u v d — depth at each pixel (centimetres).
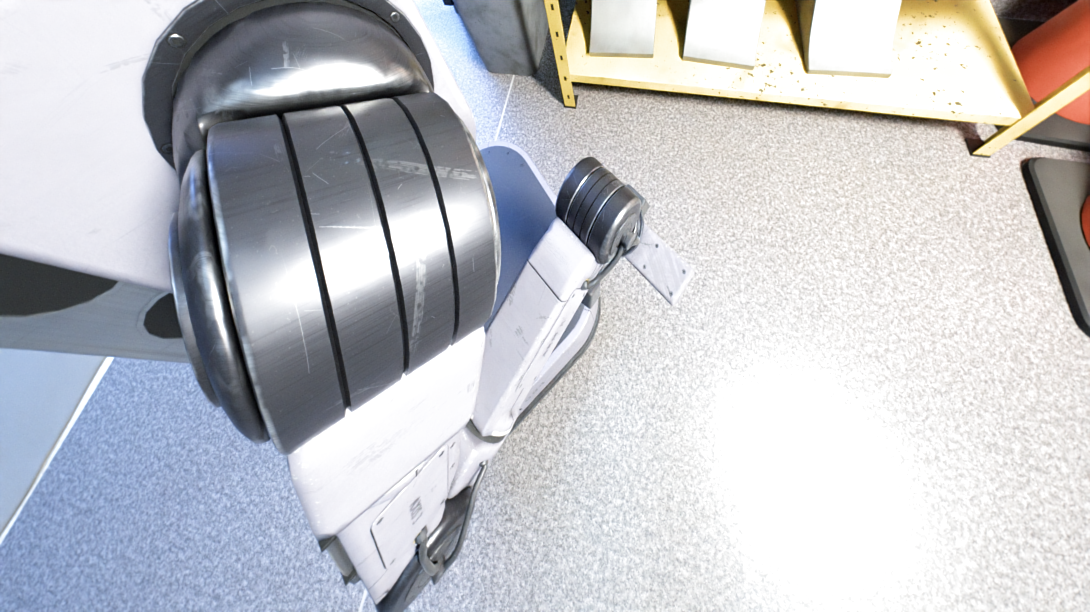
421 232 12.3
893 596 63.3
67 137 13.5
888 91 88.7
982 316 78.4
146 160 15.5
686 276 40.4
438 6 149.6
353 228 11.1
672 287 40.6
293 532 80.1
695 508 72.0
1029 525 64.5
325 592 74.9
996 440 69.8
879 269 85.1
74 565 83.6
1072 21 86.5
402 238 11.9
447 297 13.2
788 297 85.4
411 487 22.7
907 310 80.9
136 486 88.8
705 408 78.7
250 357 9.3
